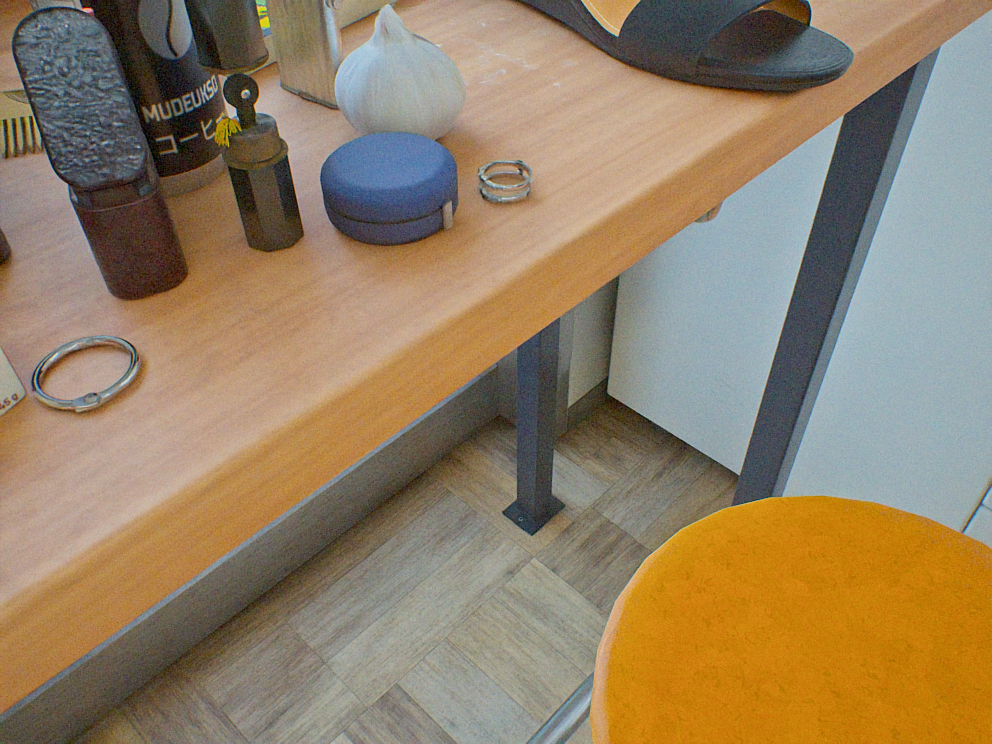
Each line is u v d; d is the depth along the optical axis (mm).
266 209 285
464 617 1196
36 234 307
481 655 1154
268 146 273
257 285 283
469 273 287
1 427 238
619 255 330
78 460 228
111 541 211
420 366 269
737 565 517
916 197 866
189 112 304
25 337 265
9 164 343
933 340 936
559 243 299
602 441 1432
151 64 286
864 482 1113
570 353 1319
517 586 1231
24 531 212
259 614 1203
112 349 261
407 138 308
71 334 266
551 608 1205
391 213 286
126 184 249
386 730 1081
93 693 1063
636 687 464
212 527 234
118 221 258
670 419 1329
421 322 268
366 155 299
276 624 1192
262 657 1156
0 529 212
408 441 1309
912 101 601
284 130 361
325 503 1228
